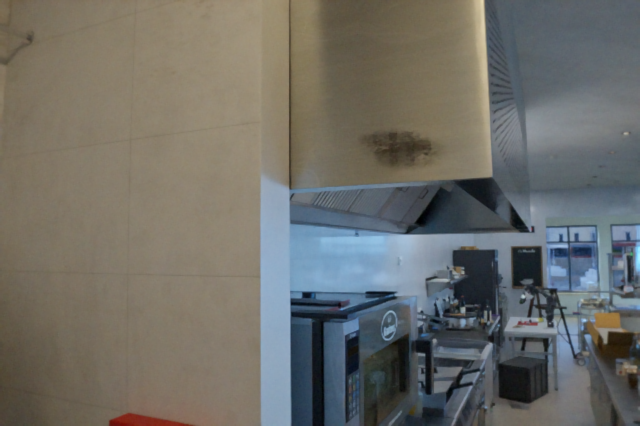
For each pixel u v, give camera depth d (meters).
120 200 1.112
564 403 5.768
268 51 1.011
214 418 0.971
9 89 1.313
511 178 1.520
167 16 1.093
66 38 1.230
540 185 9.174
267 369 0.957
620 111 4.173
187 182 1.037
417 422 2.618
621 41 2.735
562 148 5.761
